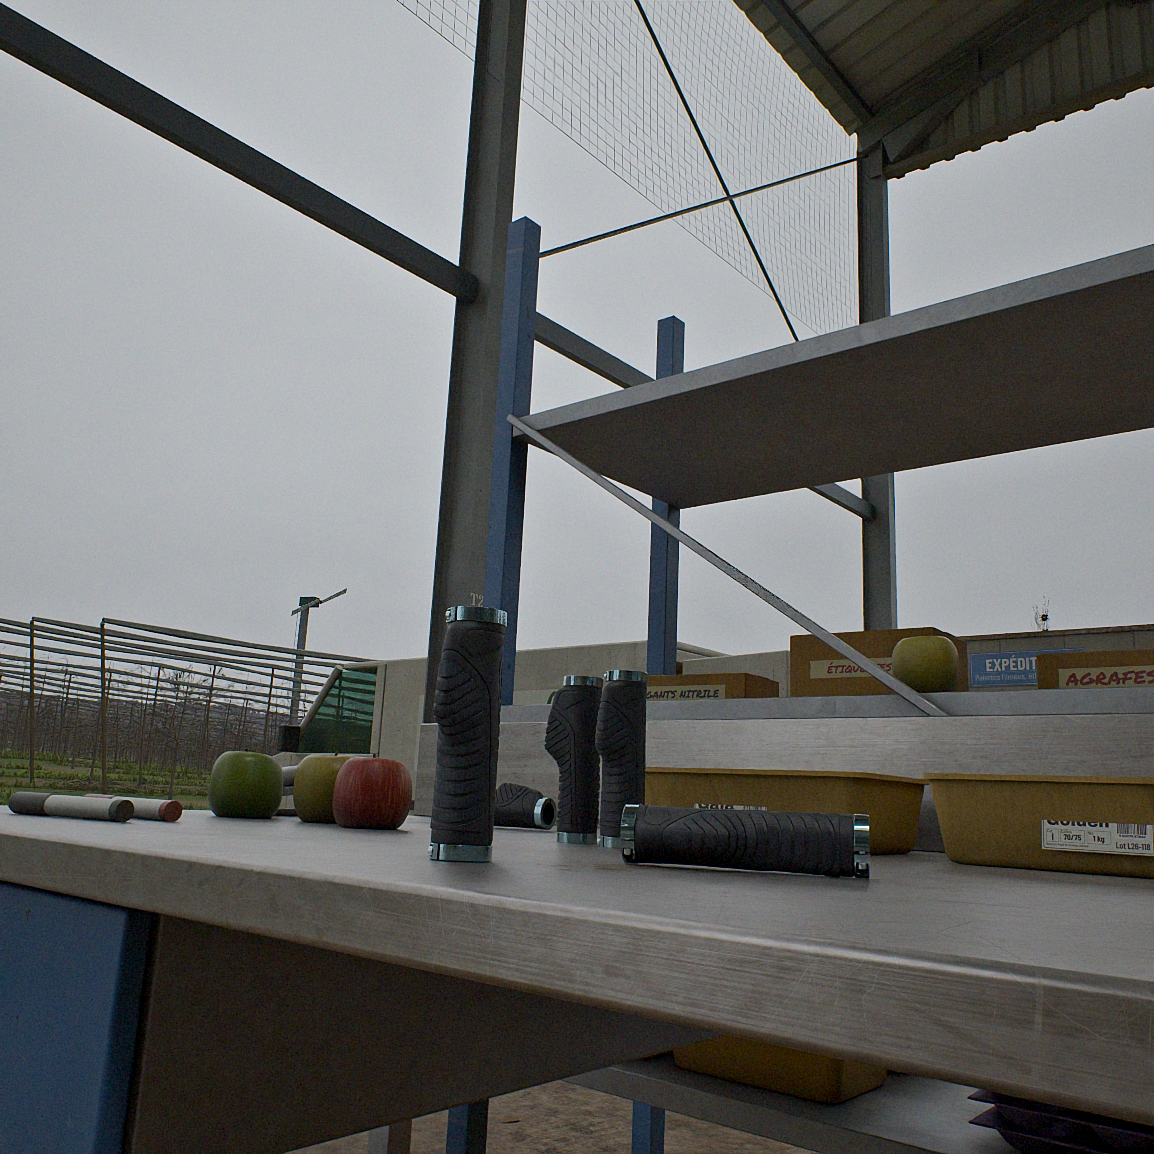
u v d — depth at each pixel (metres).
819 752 1.070
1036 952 0.268
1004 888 0.511
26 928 0.597
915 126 10.049
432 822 0.523
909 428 1.450
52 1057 0.548
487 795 0.524
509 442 1.563
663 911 0.325
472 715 0.526
